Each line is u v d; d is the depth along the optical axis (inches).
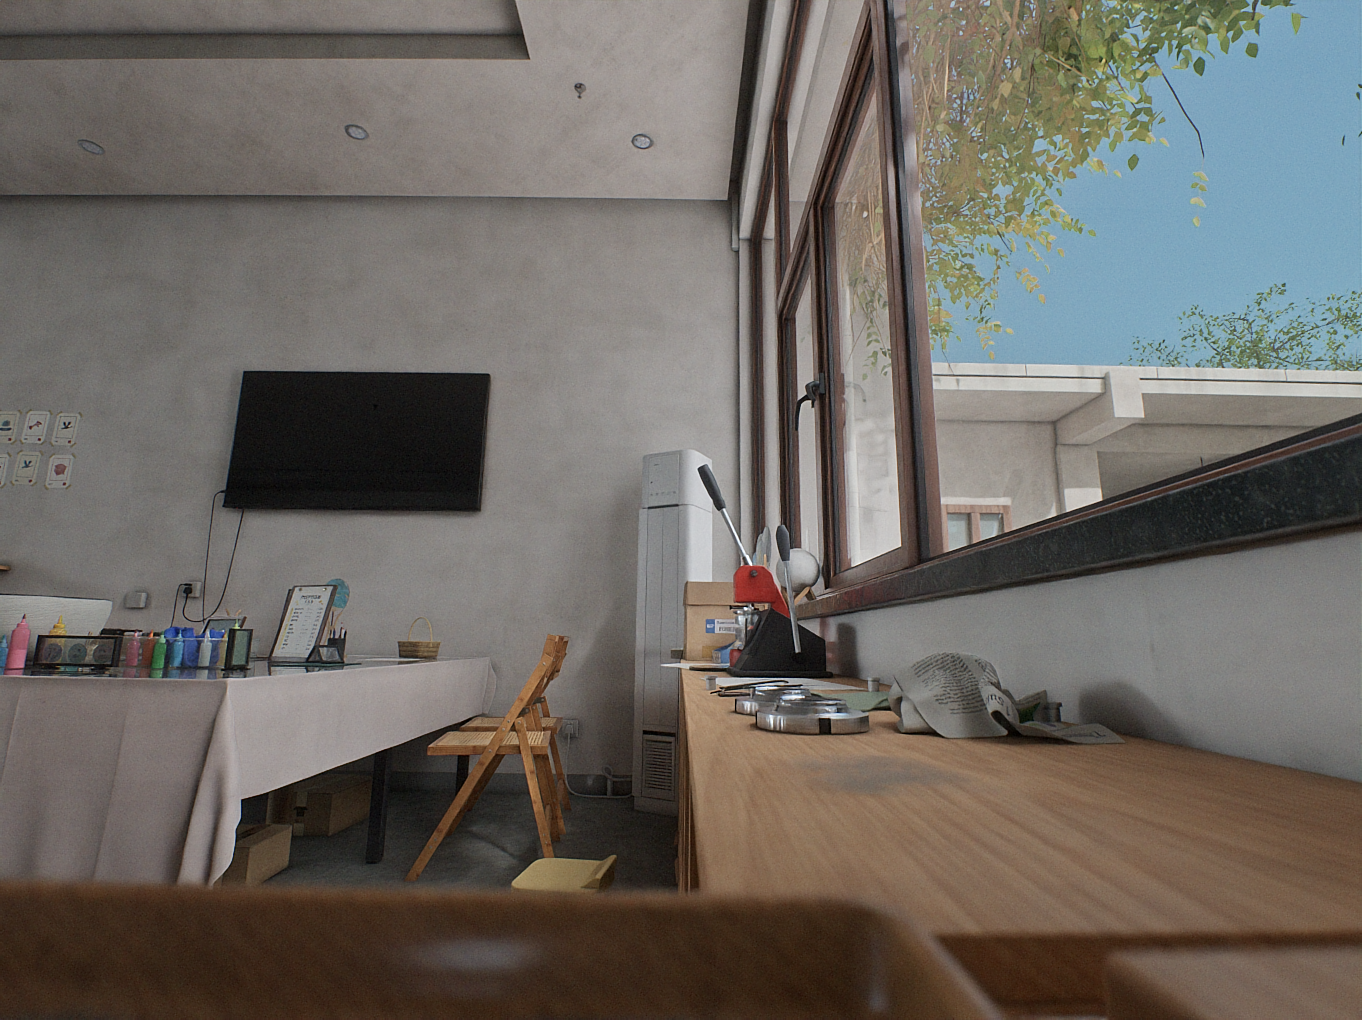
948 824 10.14
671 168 157.45
